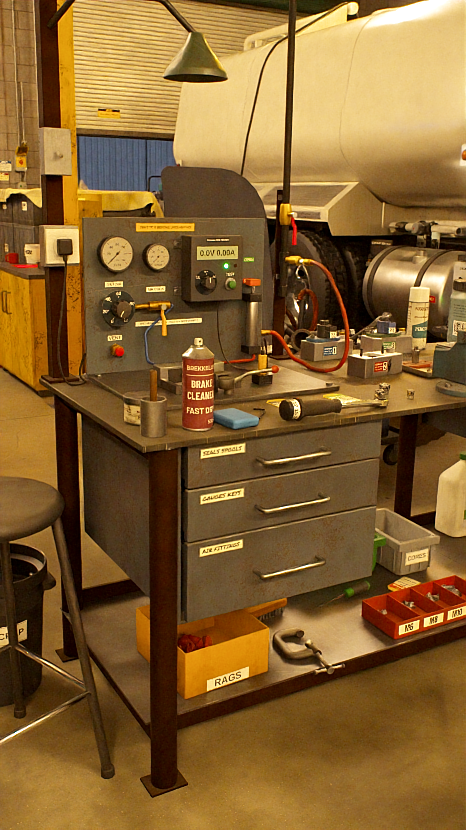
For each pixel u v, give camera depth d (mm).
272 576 1831
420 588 2449
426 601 2371
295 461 1841
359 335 4072
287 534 1878
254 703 2008
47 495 1741
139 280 2201
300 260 2377
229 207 4045
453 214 6416
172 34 10775
